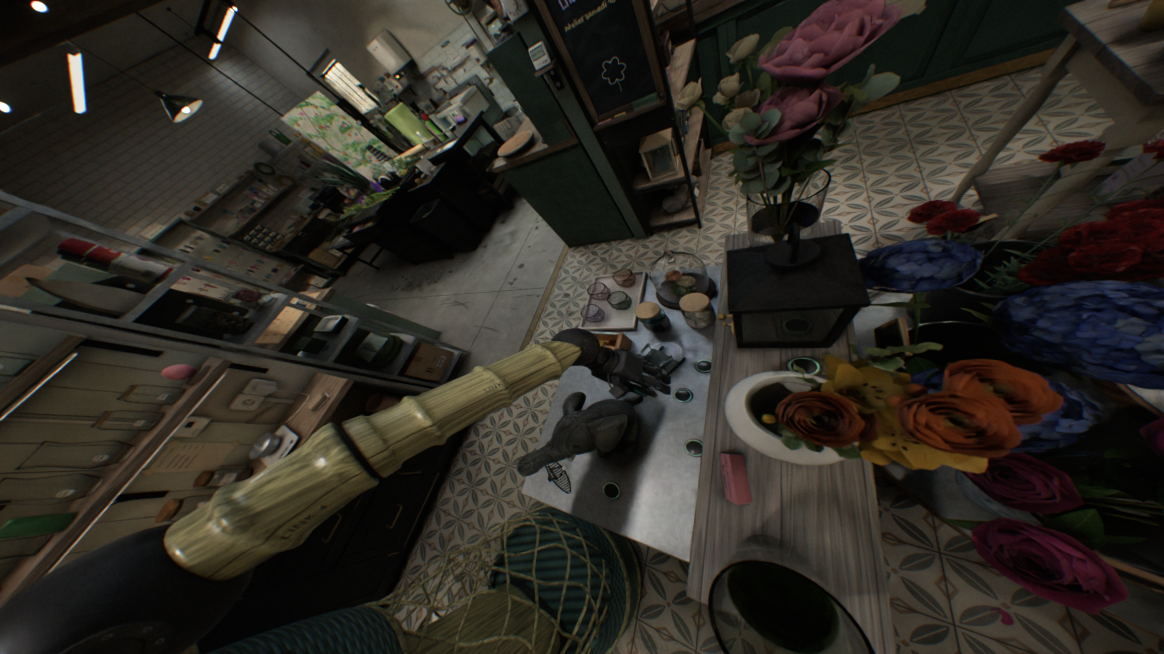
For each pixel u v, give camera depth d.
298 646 0.468
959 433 0.161
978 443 0.163
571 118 1.336
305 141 4.809
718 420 0.500
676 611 1.013
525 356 0.416
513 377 0.383
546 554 1.098
